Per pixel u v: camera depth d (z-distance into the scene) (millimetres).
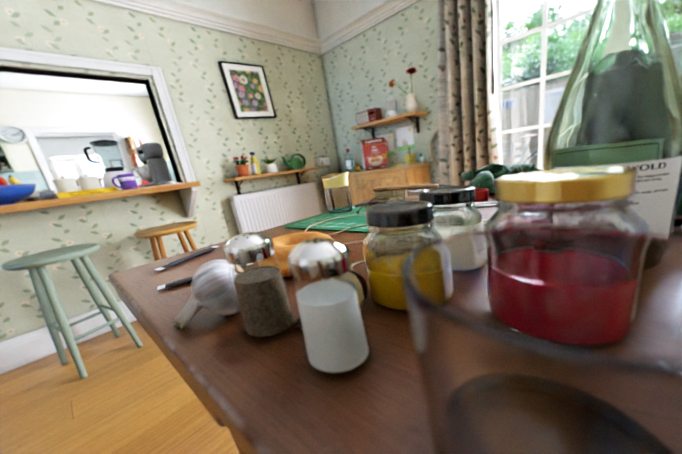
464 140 1856
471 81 1811
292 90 2420
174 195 1842
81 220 1532
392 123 2350
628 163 194
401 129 2311
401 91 2211
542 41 1741
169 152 1871
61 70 1439
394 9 2028
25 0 1329
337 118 2725
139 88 4234
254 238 184
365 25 2211
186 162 1863
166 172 1988
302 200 2466
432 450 109
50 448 903
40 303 1269
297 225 586
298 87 2461
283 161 2314
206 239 2010
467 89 1796
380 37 2186
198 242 1973
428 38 1960
